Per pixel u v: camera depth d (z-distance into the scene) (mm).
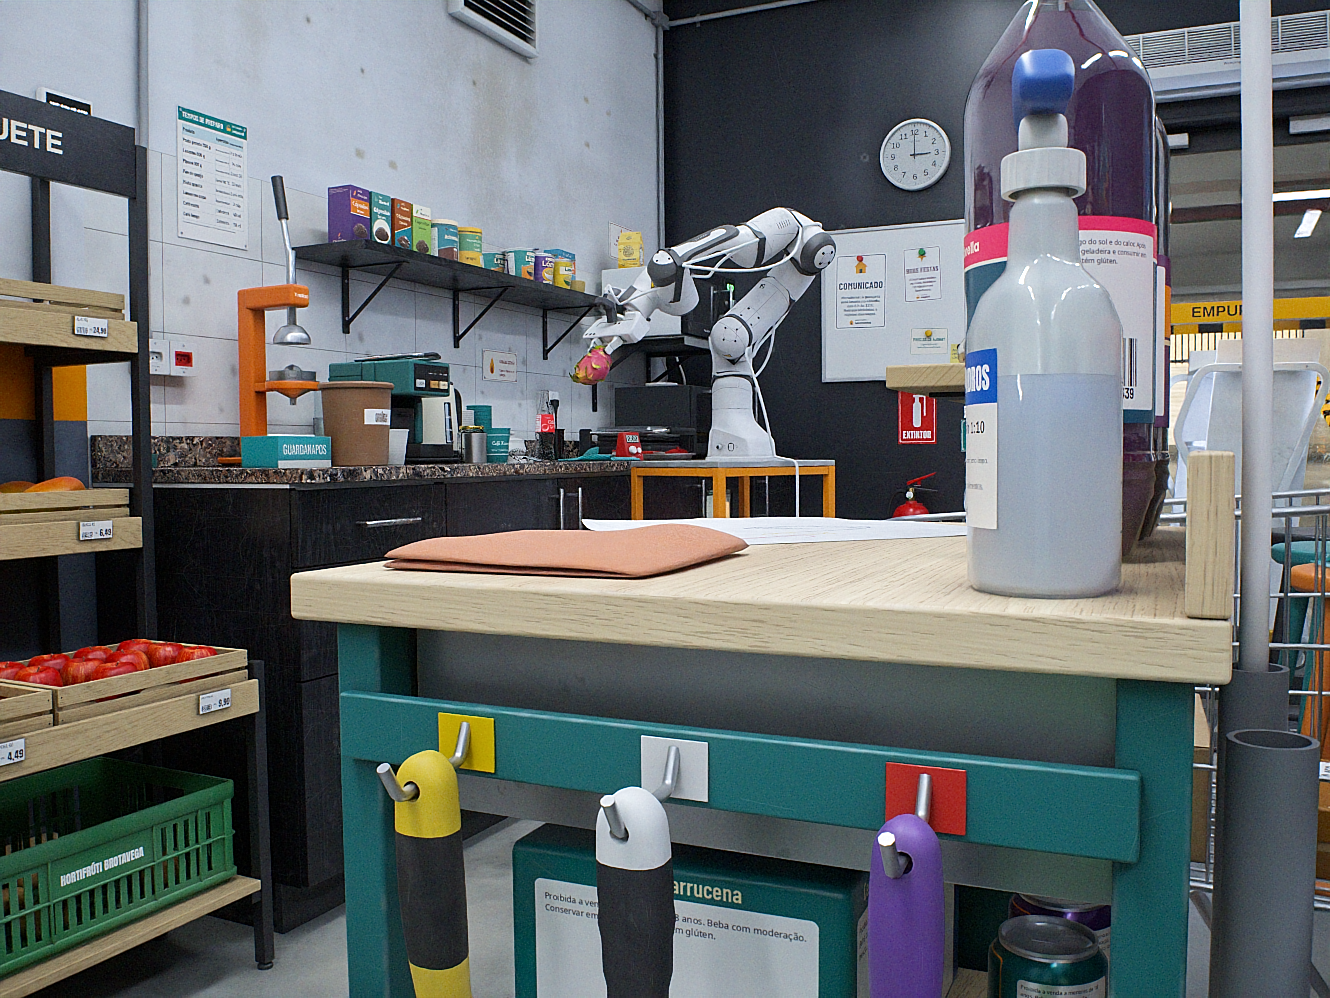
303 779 2104
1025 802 429
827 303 4493
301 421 2873
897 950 410
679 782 491
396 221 2956
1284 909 519
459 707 542
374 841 580
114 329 2007
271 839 2143
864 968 542
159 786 2104
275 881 2144
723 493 2850
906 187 4320
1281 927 519
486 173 3603
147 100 2394
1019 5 4140
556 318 4007
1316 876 1060
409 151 3249
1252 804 524
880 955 414
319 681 2136
